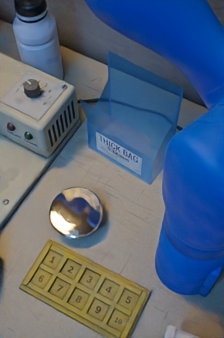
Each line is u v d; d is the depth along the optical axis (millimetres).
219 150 352
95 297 614
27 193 707
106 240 668
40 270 640
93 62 863
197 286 586
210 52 374
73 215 654
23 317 612
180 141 372
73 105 715
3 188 699
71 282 625
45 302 617
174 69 787
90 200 665
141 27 374
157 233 672
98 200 665
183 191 399
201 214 400
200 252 479
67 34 874
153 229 676
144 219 685
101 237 671
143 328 601
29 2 682
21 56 769
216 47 371
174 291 622
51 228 681
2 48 889
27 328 604
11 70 715
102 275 629
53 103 676
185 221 440
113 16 374
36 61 759
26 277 630
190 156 361
